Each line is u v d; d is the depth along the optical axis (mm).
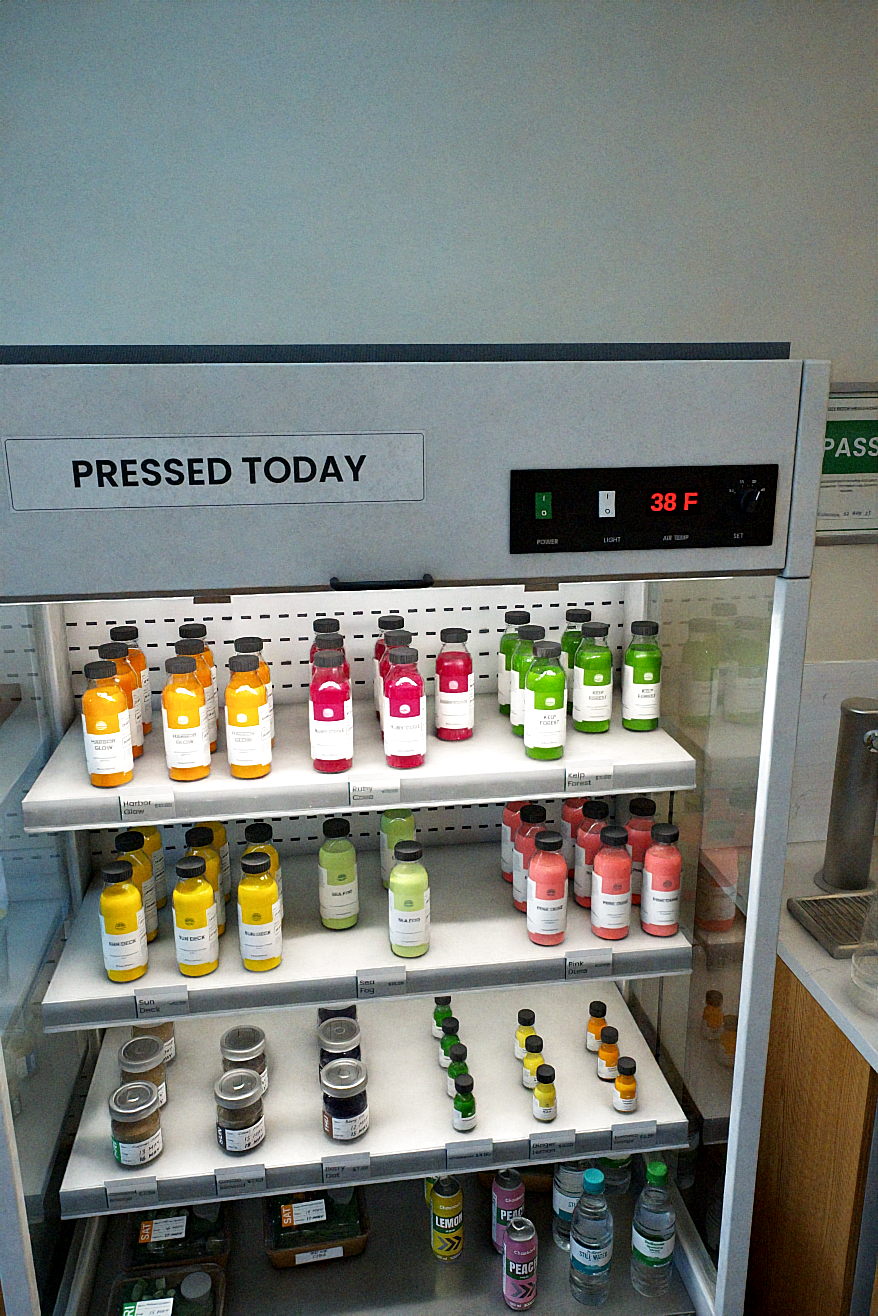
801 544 1134
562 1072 1624
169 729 1336
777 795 1218
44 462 997
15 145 1538
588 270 1706
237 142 1579
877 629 1966
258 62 1554
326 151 1600
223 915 1500
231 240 1616
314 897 1615
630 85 1637
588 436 1067
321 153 1600
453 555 1081
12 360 992
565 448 1067
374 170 1618
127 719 1337
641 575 1122
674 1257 1619
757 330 1774
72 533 1020
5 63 1507
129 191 1576
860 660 1974
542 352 1062
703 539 1112
